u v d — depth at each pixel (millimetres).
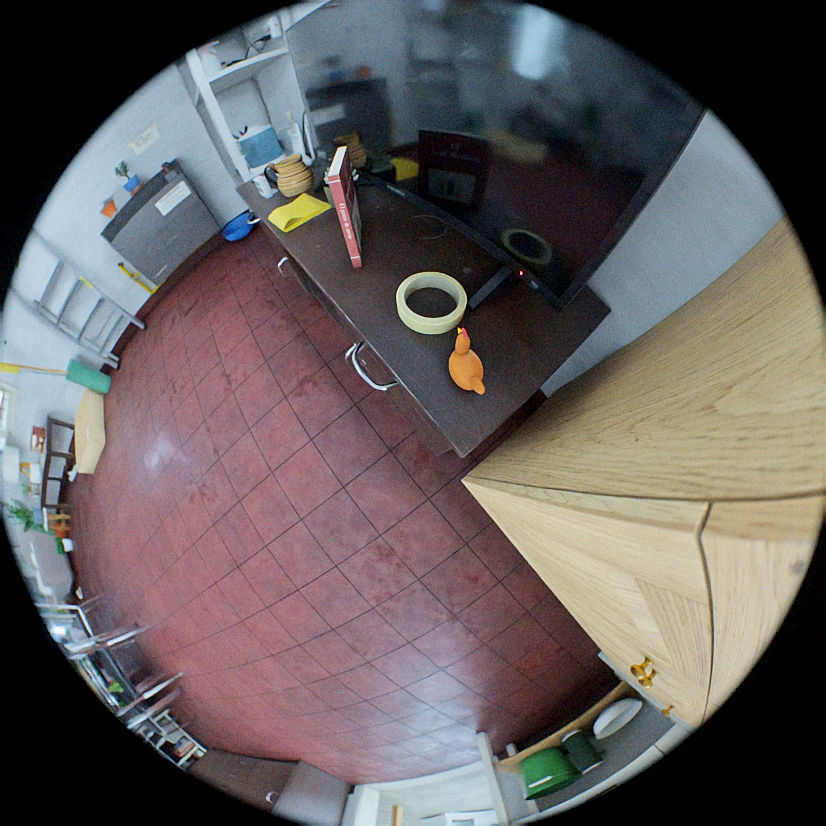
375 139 238
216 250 1073
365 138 247
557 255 208
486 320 317
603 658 492
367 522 723
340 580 676
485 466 502
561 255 203
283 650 589
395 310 322
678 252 156
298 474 759
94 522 636
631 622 129
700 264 133
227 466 763
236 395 827
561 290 238
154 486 734
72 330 418
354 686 554
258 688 506
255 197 442
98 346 682
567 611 618
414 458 768
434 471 758
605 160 84
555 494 178
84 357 624
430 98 126
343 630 627
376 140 239
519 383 296
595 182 109
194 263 1046
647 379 179
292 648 595
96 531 621
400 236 360
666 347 178
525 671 555
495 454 534
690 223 109
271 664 561
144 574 609
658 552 68
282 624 622
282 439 786
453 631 626
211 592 634
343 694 538
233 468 762
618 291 300
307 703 506
